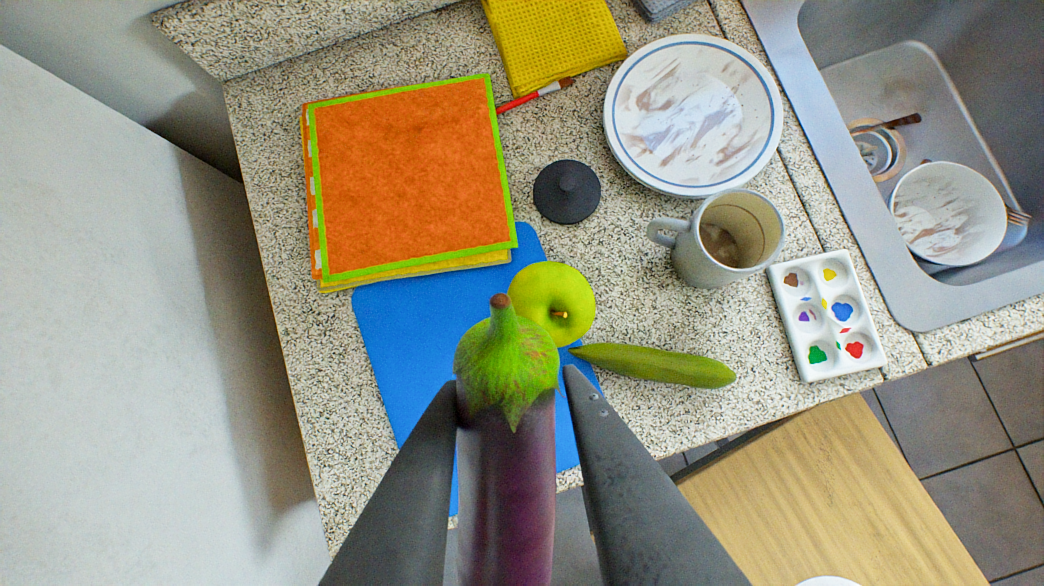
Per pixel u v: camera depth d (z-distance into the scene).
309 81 0.565
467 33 0.563
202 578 0.432
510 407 0.123
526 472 0.143
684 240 0.440
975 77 0.676
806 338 0.468
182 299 0.523
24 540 0.311
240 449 0.534
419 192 0.520
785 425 0.547
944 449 1.292
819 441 0.542
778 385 0.474
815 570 0.520
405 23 0.571
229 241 0.645
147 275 0.486
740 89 0.513
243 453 0.537
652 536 0.093
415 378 0.492
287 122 0.557
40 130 0.421
